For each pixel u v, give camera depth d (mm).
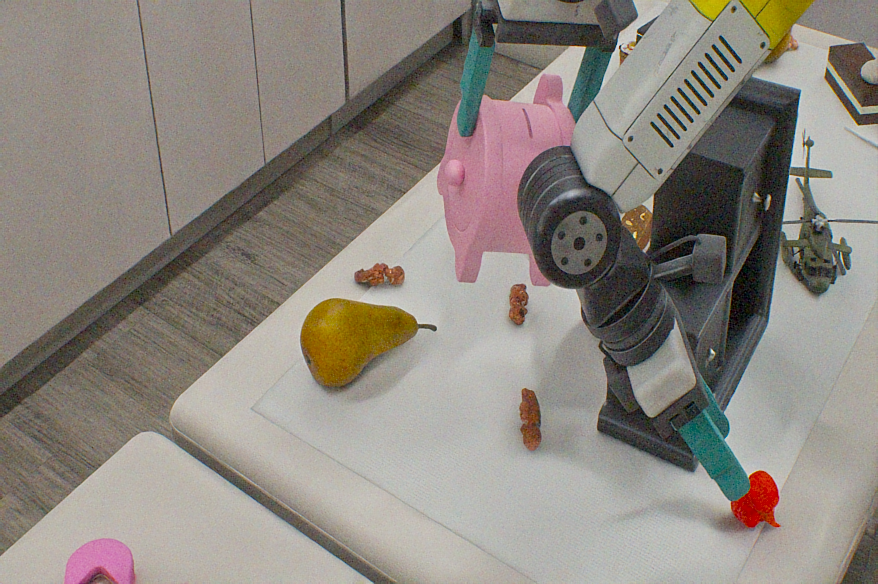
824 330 1250
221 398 1200
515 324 1272
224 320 2512
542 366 1221
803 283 1310
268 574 1032
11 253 2198
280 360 1240
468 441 1144
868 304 1280
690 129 854
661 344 932
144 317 2527
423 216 1427
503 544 1049
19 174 2162
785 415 1158
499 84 3226
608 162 857
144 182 2438
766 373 1203
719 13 820
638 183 868
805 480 1095
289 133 2797
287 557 1046
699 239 901
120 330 2497
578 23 999
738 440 1135
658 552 1037
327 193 2857
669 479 1100
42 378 2392
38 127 2169
